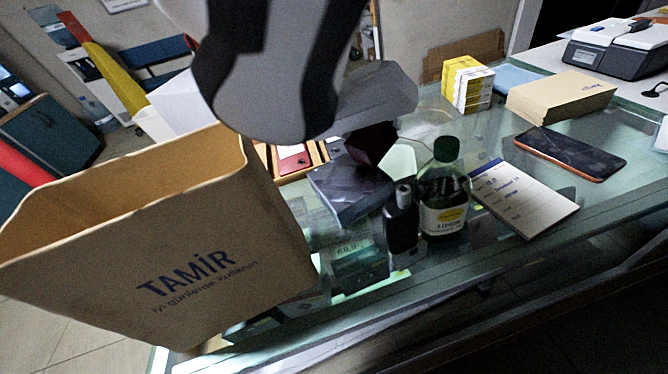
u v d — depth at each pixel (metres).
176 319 0.286
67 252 0.187
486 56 1.915
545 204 0.376
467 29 1.775
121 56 3.156
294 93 0.137
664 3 2.343
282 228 0.266
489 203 0.395
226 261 0.260
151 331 0.280
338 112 0.339
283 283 0.328
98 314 0.235
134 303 0.246
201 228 0.223
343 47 0.109
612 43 0.564
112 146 3.148
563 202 0.373
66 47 2.892
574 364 0.951
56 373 1.293
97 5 2.882
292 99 0.141
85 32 2.449
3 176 2.028
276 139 0.178
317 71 0.120
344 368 0.583
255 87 0.134
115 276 0.217
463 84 0.554
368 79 0.306
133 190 0.282
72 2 2.812
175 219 0.207
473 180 0.434
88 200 0.270
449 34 1.762
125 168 0.266
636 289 0.976
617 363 0.931
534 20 1.835
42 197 0.249
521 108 0.538
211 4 0.099
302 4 0.091
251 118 0.156
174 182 0.296
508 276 0.663
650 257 0.609
